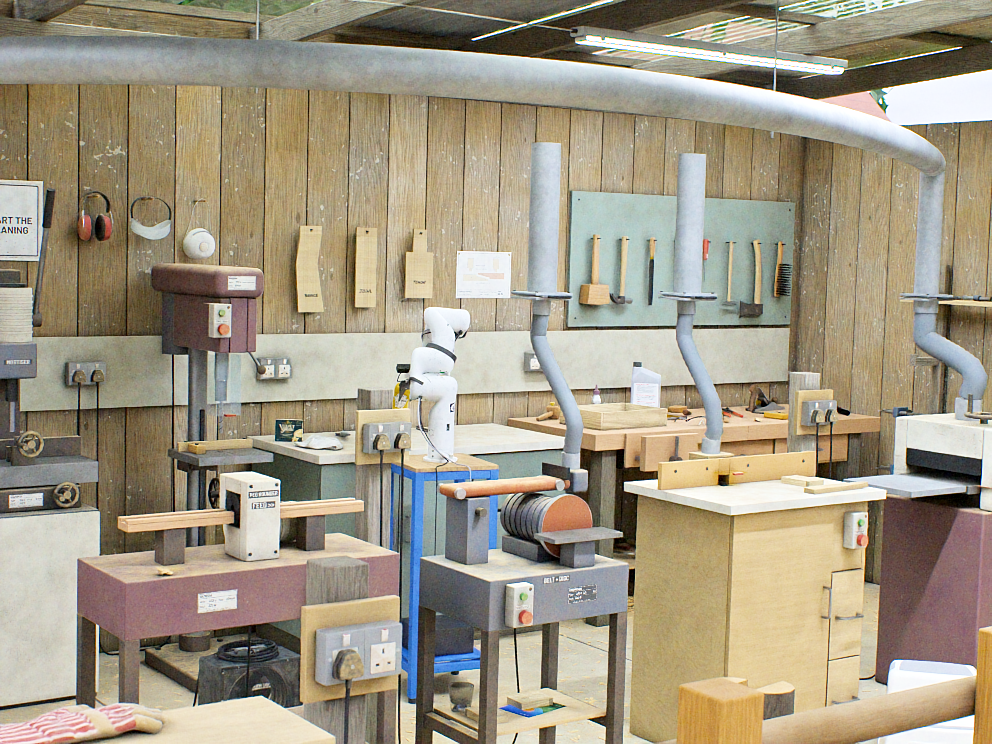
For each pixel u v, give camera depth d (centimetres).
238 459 572.0
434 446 561.5
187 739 206.4
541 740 509.1
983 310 729.7
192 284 575.8
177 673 578.5
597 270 737.8
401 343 684.6
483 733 451.1
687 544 508.1
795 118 396.5
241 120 634.1
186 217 623.9
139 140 609.9
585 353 744.5
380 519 460.9
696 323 783.7
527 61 333.4
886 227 776.1
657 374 734.9
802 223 822.5
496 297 714.1
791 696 319.2
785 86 827.0
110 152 603.6
